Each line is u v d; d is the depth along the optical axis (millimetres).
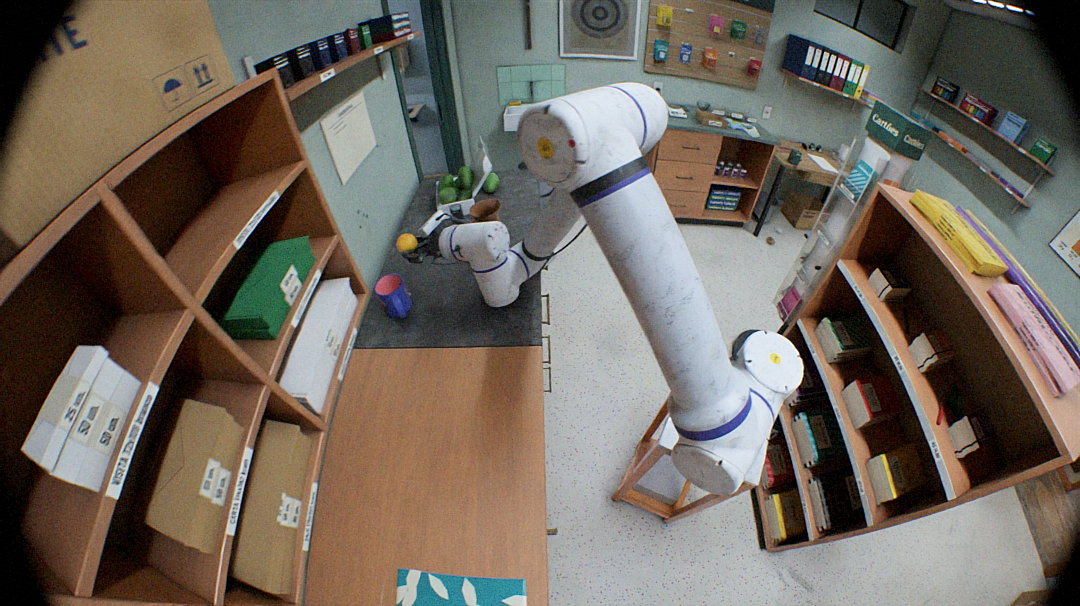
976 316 519
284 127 362
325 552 589
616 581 1242
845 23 1515
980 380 496
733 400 516
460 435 793
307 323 534
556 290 2298
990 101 984
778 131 2407
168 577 176
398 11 1674
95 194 110
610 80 2220
